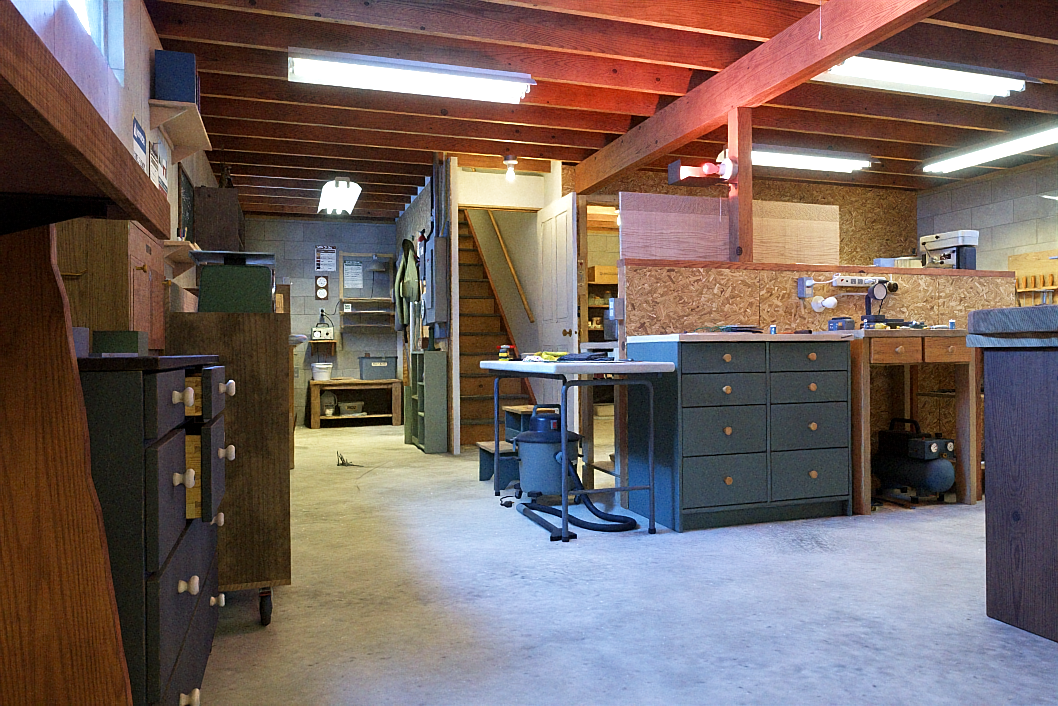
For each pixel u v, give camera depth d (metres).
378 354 8.486
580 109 4.647
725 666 1.859
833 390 3.473
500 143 5.715
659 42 3.879
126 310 1.492
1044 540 2.013
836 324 3.833
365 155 5.790
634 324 3.705
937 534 3.149
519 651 1.964
